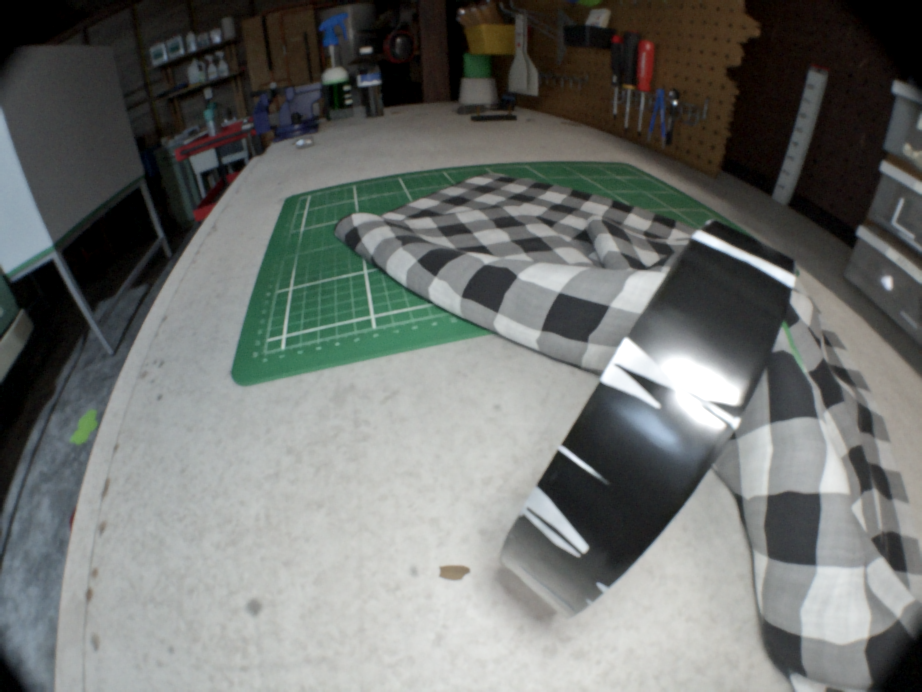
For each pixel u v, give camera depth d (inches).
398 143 21.75
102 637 2.96
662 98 17.93
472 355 7.15
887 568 2.03
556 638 3.58
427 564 4.40
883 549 2.80
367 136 24.99
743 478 3.82
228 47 91.72
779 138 14.98
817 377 4.31
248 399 6.53
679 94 16.82
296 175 18.10
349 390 6.63
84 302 53.93
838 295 8.75
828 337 7.07
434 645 3.62
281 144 28.03
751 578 3.62
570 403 6.22
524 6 27.27
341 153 21.04
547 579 2.28
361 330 7.63
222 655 3.26
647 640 3.37
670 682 2.90
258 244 11.60
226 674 3.08
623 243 8.78
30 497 36.25
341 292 8.70
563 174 15.21
